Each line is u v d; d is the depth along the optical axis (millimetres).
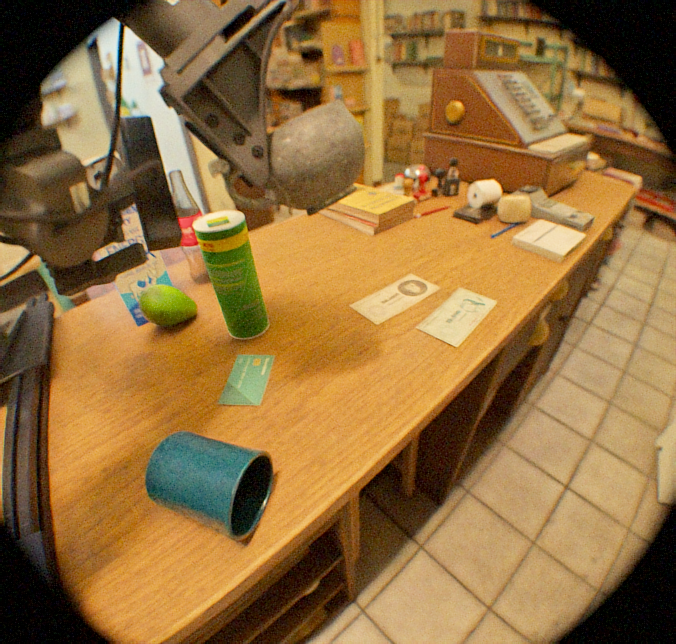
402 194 897
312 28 3245
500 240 714
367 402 406
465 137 943
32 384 404
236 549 287
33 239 178
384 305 555
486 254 669
